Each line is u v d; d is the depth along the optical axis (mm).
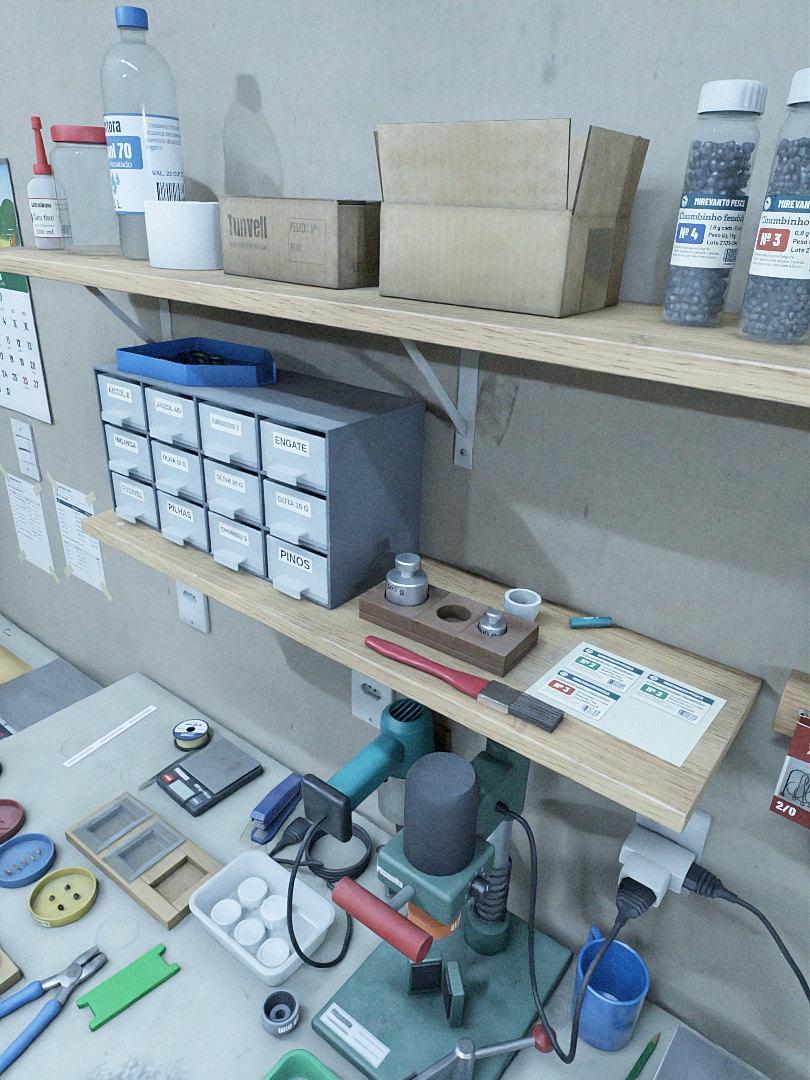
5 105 1142
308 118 797
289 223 653
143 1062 801
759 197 562
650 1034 848
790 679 648
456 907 688
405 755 906
